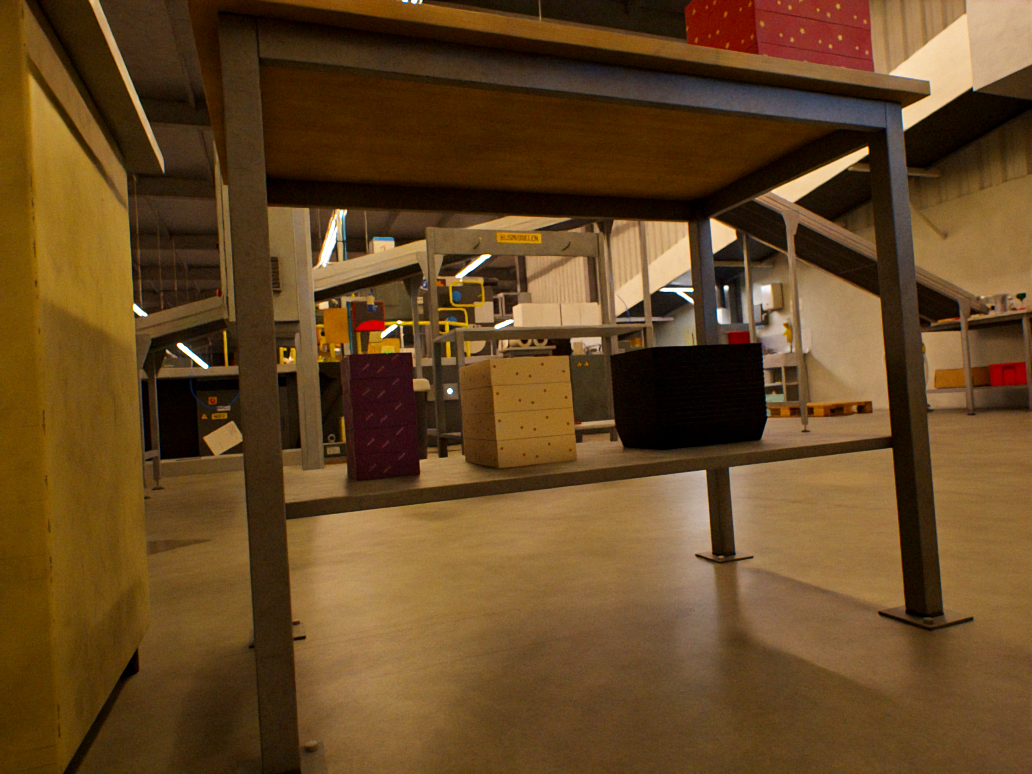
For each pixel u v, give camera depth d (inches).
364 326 306.59
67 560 27.84
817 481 106.34
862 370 350.79
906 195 43.30
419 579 61.70
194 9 28.85
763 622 44.26
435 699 35.92
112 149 41.40
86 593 30.28
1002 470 104.61
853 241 230.01
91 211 35.28
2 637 25.30
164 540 92.68
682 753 28.87
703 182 57.55
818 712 31.65
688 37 46.94
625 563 62.42
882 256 43.76
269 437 28.98
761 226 234.08
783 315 402.00
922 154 286.99
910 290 43.03
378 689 37.73
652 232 531.05
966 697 32.13
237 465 218.76
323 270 167.82
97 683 31.19
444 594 56.14
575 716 32.91
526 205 56.90
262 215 29.30
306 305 114.90
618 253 585.21
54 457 26.96
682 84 37.50
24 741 25.40
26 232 26.18
